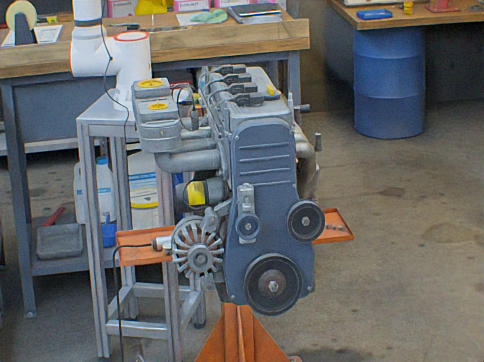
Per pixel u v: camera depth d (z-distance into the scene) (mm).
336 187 5326
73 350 4002
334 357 3872
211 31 4008
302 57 6284
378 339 3970
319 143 2912
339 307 4211
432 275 4414
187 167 2829
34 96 4065
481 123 6088
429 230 4814
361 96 5938
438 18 5601
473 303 4176
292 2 5687
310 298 4292
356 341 3967
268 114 2765
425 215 4966
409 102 5872
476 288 4288
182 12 4547
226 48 4035
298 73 4153
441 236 4750
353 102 6411
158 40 3987
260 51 4058
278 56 4121
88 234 3765
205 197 3103
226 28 4013
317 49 6284
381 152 5738
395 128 5896
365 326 4064
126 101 3692
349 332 4030
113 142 3958
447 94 6487
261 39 4046
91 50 3650
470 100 6476
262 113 2765
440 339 3942
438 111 6313
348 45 6305
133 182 4536
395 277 4417
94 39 3642
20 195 4124
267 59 4118
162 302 4322
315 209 2777
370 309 4183
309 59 6294
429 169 5484
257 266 2799
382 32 5746
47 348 4022
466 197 5132
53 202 5328
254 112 2776
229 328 3588
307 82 6333
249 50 4051
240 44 4039
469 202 5076
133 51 3642
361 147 5821
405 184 5318
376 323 4080
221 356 3660
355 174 5470
